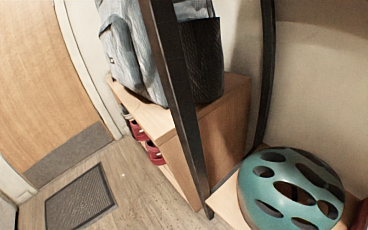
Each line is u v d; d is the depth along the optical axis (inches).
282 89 11.10
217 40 7.23
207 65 7.85
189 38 7.19
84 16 20.47
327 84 7.18
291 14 6.82
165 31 3.79
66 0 15.87
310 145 10.63
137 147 33.96
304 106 9.84
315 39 6.40
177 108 5.35
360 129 5.44
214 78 8.37
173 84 4.77
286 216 5.58
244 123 15.49
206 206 12.64
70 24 19.31
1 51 9.52
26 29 12.54
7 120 15.11
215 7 11.72
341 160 7.67
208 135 11.68
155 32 3.71
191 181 13.19
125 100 14.06
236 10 10.29
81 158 32.26
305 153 7.90
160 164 15.73
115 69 11.75
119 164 30.22
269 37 8.28
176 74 4.68
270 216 6.34
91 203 21.78
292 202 5.68
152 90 10.57
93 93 28.79
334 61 5.91
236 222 9.17
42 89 20.47
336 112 7.24
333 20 4.41
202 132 10.98
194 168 7.88
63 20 17.54
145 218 19.30
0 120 13.44
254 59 11.99
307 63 7.94
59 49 20.13
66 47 21.33
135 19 7.01
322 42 6.05
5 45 9.86
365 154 5.13
